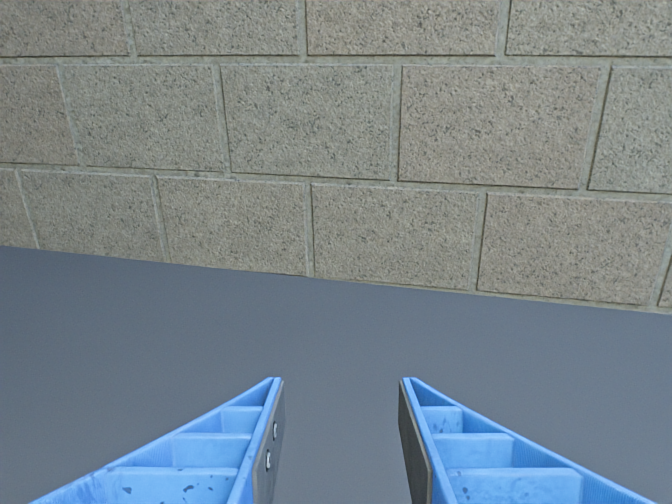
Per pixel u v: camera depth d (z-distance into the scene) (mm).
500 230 869
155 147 940
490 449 113
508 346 548
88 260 754
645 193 797
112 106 922
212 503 99
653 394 476
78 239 1067
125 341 569
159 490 99
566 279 882
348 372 515
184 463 115
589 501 96
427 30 761
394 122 832
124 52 875
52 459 421
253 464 104
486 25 742
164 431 447
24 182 1038
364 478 399
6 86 950
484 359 529
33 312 627
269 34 811
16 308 636
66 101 940
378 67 799
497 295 925
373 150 856
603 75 740
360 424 451
